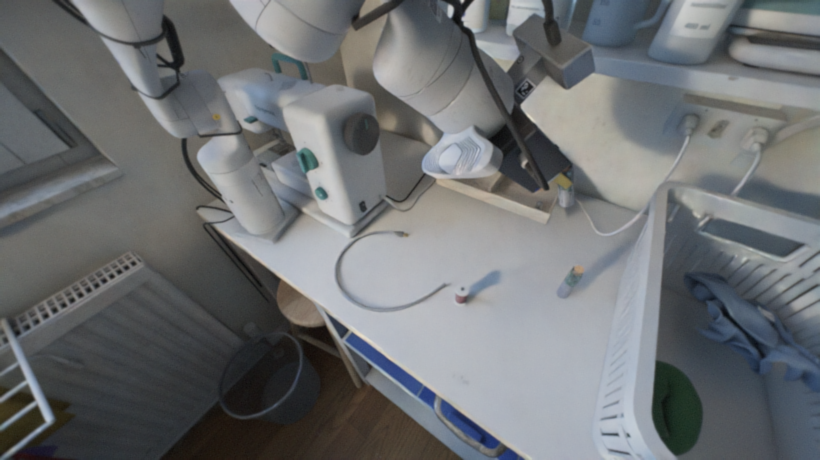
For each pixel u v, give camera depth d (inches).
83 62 19.53
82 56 19.39
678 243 18.94
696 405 12.31
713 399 15.76
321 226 26.47
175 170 26.71
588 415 15.51
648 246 14.35
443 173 10.55
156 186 25.95
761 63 12.69
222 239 32.92
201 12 23.77
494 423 15.35
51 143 21.58
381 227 26.23
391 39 7.37
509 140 9.80
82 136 23.35
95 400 25.17
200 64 25.13
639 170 25.57
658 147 23.66
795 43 12.61
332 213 24.53
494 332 18.96
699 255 18.58
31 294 21.79
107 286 22.78
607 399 13.82
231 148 19.63
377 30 31.88
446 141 10.42
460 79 8.26
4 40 16.64
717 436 14.56
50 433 20.81
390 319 19.76
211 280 34.23
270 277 37.88
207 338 32.60
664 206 16.09
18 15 16.70
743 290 18.13
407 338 18.79
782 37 12.89
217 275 34.65
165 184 26.48
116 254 25.40
